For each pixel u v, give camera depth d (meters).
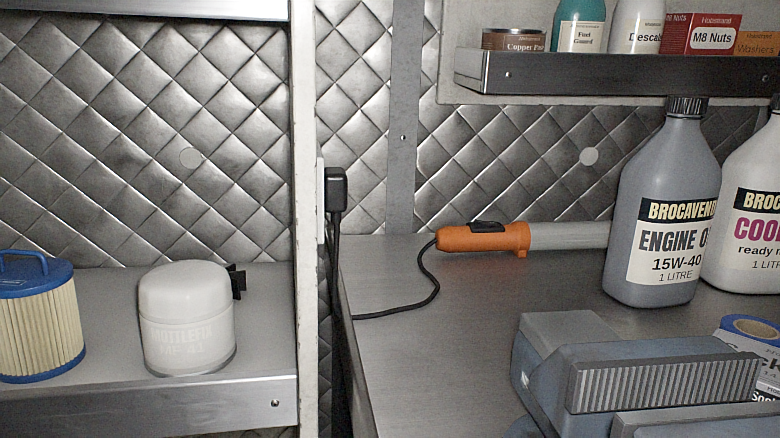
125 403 0.490
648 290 0.646
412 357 0.545
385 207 0.855
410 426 0.451
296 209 0.459
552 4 0.779
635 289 0.648
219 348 0.575
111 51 0.720
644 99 0.850
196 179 0.792
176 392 0.495
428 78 0.800
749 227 0.676
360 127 0.807
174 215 0.804
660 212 0.614
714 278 0.716
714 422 0.264
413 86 0.798
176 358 0.555
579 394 0.301
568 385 0.306
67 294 0.565
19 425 0.480
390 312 0.620
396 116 0.808
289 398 0.517
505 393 0.496
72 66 0.719
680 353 0.319
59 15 0.698
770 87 0.732
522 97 0.816
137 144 0.763
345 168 0.823
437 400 0.484
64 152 0.751
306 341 0.500
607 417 0.320
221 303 0.566
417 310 0.635
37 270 0.564
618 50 0.742
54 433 0.488
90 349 0.612
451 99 0.799
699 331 0.614
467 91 0.800
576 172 0.890
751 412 0.268
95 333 0.643
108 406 0.488
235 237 0.830
